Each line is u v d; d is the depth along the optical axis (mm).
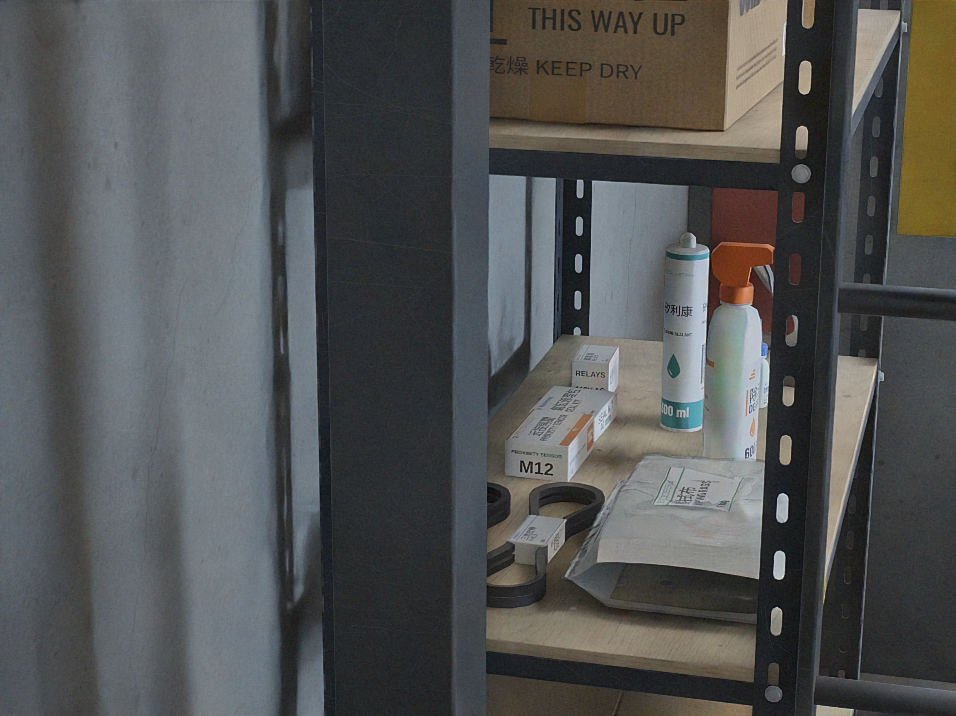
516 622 1722
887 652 4044
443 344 1159
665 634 1699
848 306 1304
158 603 1469
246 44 1551
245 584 1645
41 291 1247
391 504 1198
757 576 1684
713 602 1765
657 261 3578
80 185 1288
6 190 1192
